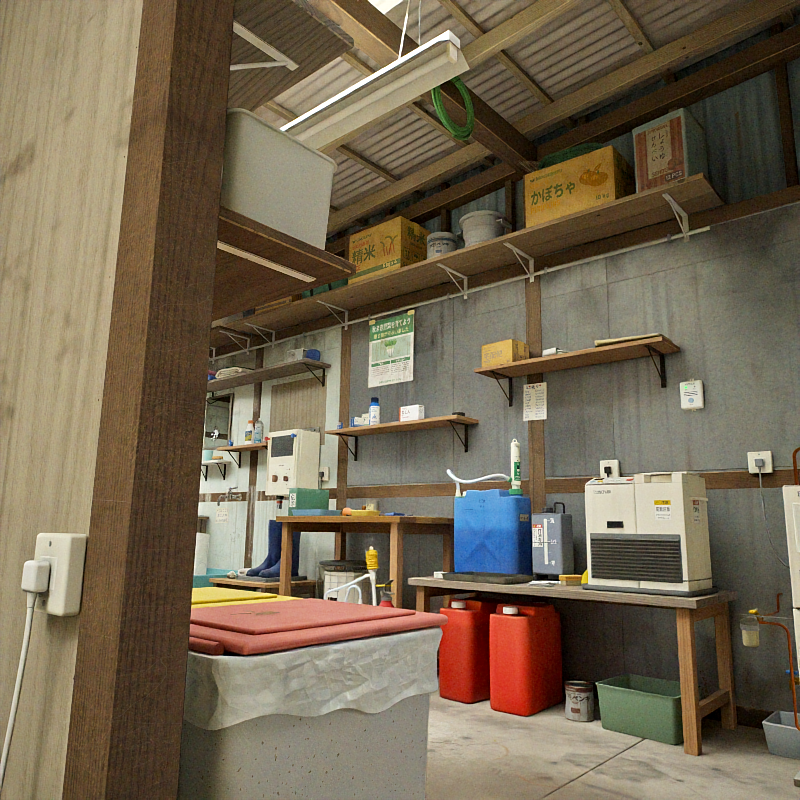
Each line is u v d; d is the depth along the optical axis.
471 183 3.868
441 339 3.836
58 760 0.689
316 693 0.858
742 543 2.656
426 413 3.824
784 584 2.540
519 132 3.461
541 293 3.445
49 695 0.724
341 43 1.039
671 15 2.925
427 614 1.072
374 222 4.531
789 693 2.476
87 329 0.805
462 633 2.871
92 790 0.631
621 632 2.913
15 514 0.862
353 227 4.670
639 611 2.877
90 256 0.832
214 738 0.776
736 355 2.779
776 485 2.608
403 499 3.838
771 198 2.782
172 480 0.711
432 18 2.897
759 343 2.729
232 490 4.923
